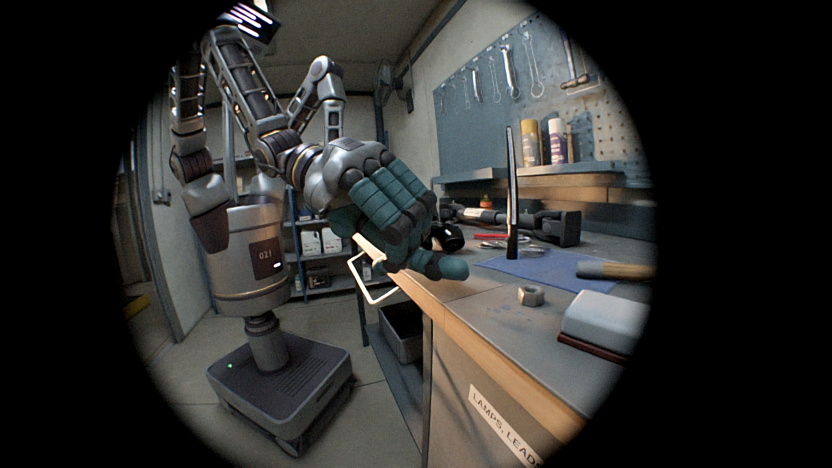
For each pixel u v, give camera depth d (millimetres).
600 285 253
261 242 781
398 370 1055
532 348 172
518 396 160
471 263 431
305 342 1175
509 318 227
